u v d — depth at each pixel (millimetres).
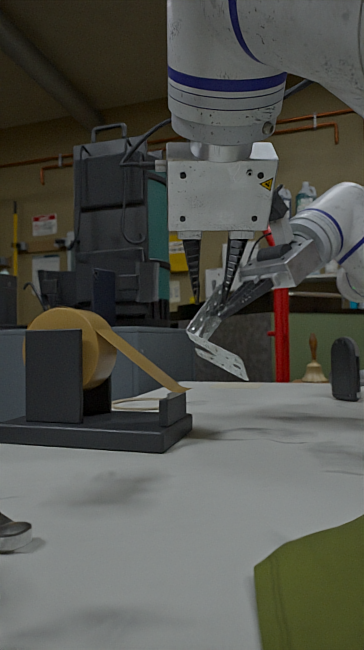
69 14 2686
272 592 178
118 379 1024
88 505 290
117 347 470
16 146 4049
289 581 183
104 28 2812
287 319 1478
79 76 3319
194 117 347
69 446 444
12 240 4033
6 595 189
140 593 188
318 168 3242
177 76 339
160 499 298
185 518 266
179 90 344
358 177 3157
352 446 433
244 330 1799
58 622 170
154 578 200
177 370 1303
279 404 711
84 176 1261
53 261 3894
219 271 3325
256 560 215
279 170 3327
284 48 255
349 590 181
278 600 174
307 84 391
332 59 231
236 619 170
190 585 194
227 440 467
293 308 1709
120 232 1242
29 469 374
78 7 2631
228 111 336
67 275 1260
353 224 719
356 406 677
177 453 418
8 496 309
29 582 198
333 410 644
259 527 252
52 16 2701
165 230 1349
